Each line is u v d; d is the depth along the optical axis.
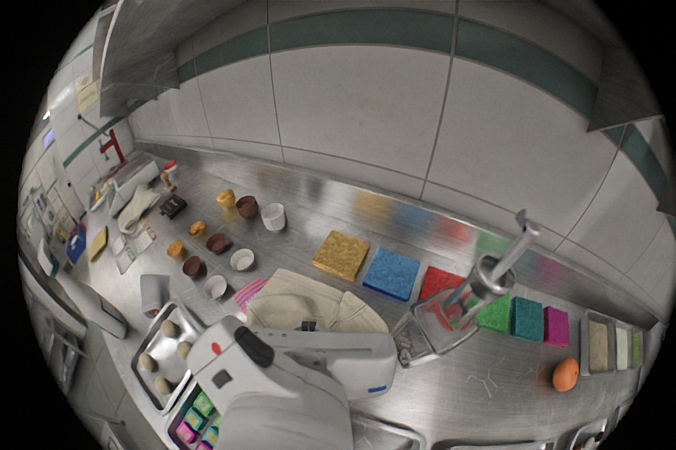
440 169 0.294
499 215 0.289
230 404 0.080
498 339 0.256
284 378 0.097
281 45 0.244
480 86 0.184
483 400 0.188
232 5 0.174
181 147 0.579
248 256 0.374
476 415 0.173
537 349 0.224
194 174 0.609
